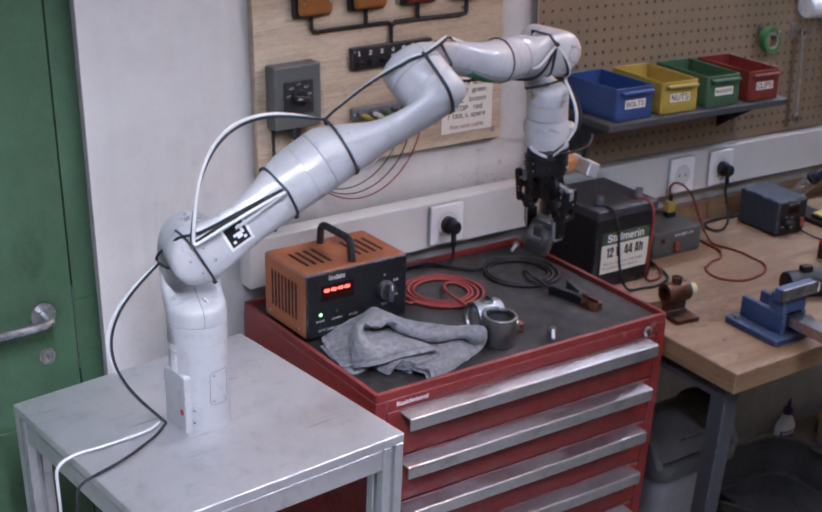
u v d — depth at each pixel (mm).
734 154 2736
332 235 2391
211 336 1852
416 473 2109
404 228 2452
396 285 2250
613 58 2485
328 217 2407
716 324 2339
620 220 2444
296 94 2191
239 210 1738
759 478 3110
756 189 2751
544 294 2361
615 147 2603
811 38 2696
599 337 2189
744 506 3008
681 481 2627
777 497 3028
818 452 3005
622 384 2275
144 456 1883
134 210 2247
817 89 2784
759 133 2768
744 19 2581
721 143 2727
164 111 2176
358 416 1936
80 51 2060
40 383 2364
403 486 2158
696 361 2250
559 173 1983
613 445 2293
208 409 1914
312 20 2171
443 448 2141
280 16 2153
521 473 2227
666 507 2654
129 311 2344
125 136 2170
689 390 2735
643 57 2516
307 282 2169
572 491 2332
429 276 2460
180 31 2113
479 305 2189
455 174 2494
